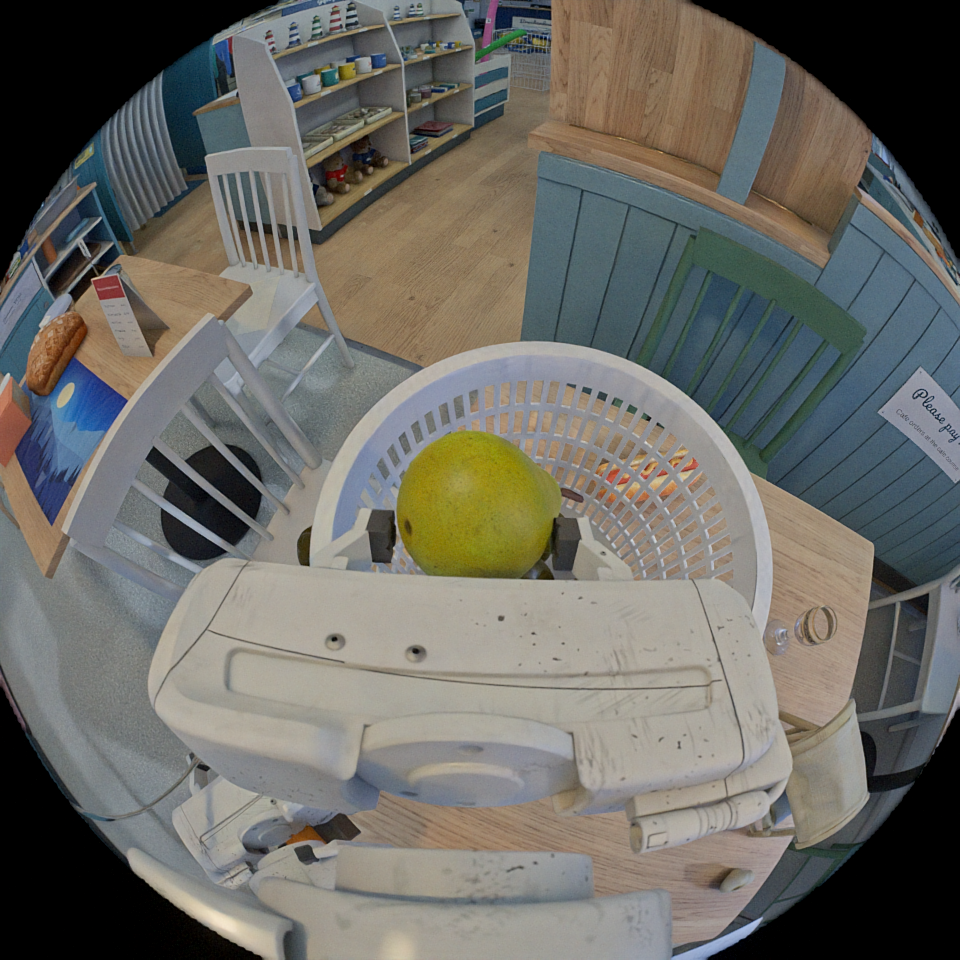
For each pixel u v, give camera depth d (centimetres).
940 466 72.8
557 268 99.9
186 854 80.0
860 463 94.2
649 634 12.9
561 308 111.0
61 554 52.5
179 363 51.2
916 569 106.4
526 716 10.8
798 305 64.3
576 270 97.8
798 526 55.5
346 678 11.4
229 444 143.7
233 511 71.2
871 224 46.6
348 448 28.6
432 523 16.7
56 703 94.6
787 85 36.8
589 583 14.7
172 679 9.3
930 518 87.3
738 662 11.8
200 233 209.9
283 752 8.2
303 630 12.3
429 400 32.2
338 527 27.1
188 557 125.3
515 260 187.2
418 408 32.0
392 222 201.6
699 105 55.6
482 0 486.3
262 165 87.1
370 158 205.0
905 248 43.8
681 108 58.6
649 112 63.3
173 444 144.4
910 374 64.5
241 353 61.2
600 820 39.9
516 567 17.3
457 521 16.4
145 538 54.2
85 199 110.6
